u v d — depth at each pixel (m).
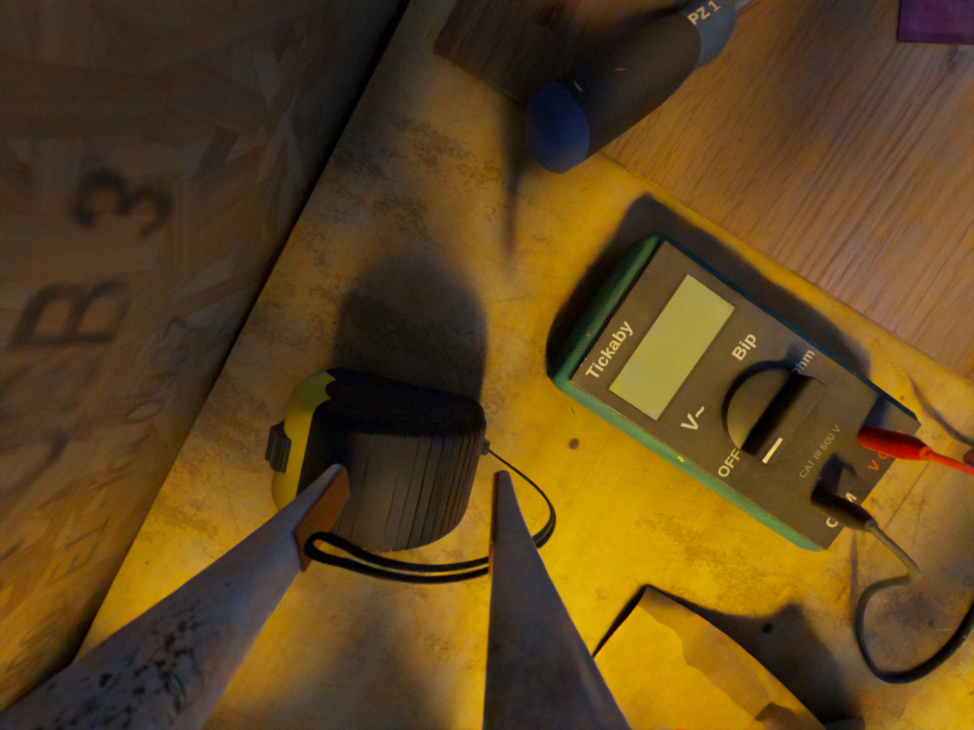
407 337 0.189
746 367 0.159
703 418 0.161
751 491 0.165
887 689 0.218
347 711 0.207
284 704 0.206
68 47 0.086
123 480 0.177
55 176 0.095
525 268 0.187
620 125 0.156
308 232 0.182
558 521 0.201
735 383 0.160
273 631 0.201
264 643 0.202
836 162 0.185
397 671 0.206
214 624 0.064
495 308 0.189
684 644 0.204
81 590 0.191
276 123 0.152
